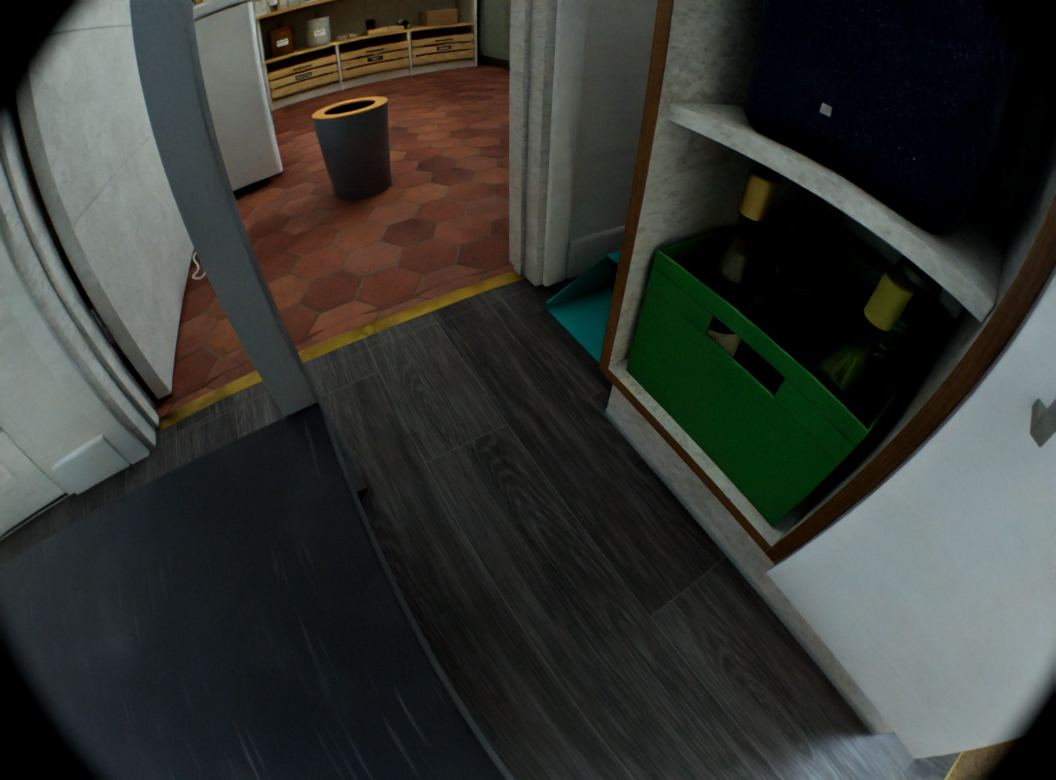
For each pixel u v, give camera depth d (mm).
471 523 616
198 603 293
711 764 382
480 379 797
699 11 276
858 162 235
